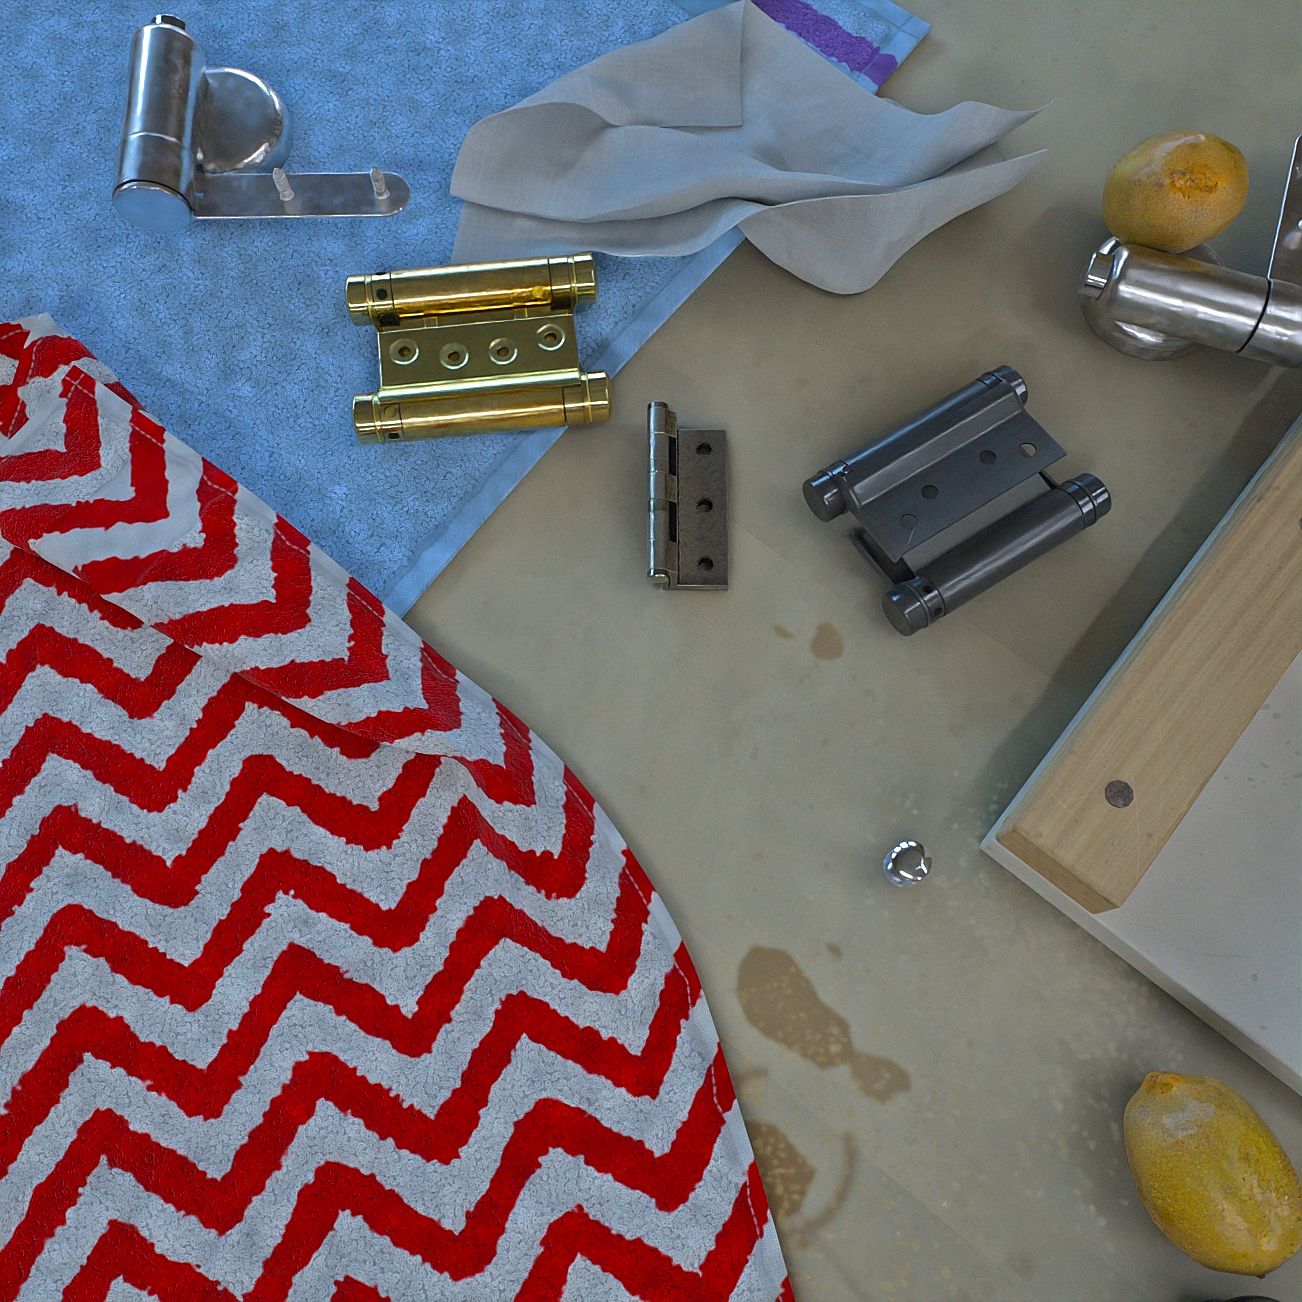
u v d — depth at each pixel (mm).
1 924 409
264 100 502
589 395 456
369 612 438
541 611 453
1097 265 462
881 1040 407
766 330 491
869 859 425
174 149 468
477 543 461
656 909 414
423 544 457
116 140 512
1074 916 414
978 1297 383
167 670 437
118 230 499
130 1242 382
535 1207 385
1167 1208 361
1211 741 396
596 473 471
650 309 489
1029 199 511
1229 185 439
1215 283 453
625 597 455
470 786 419
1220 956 398
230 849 418
